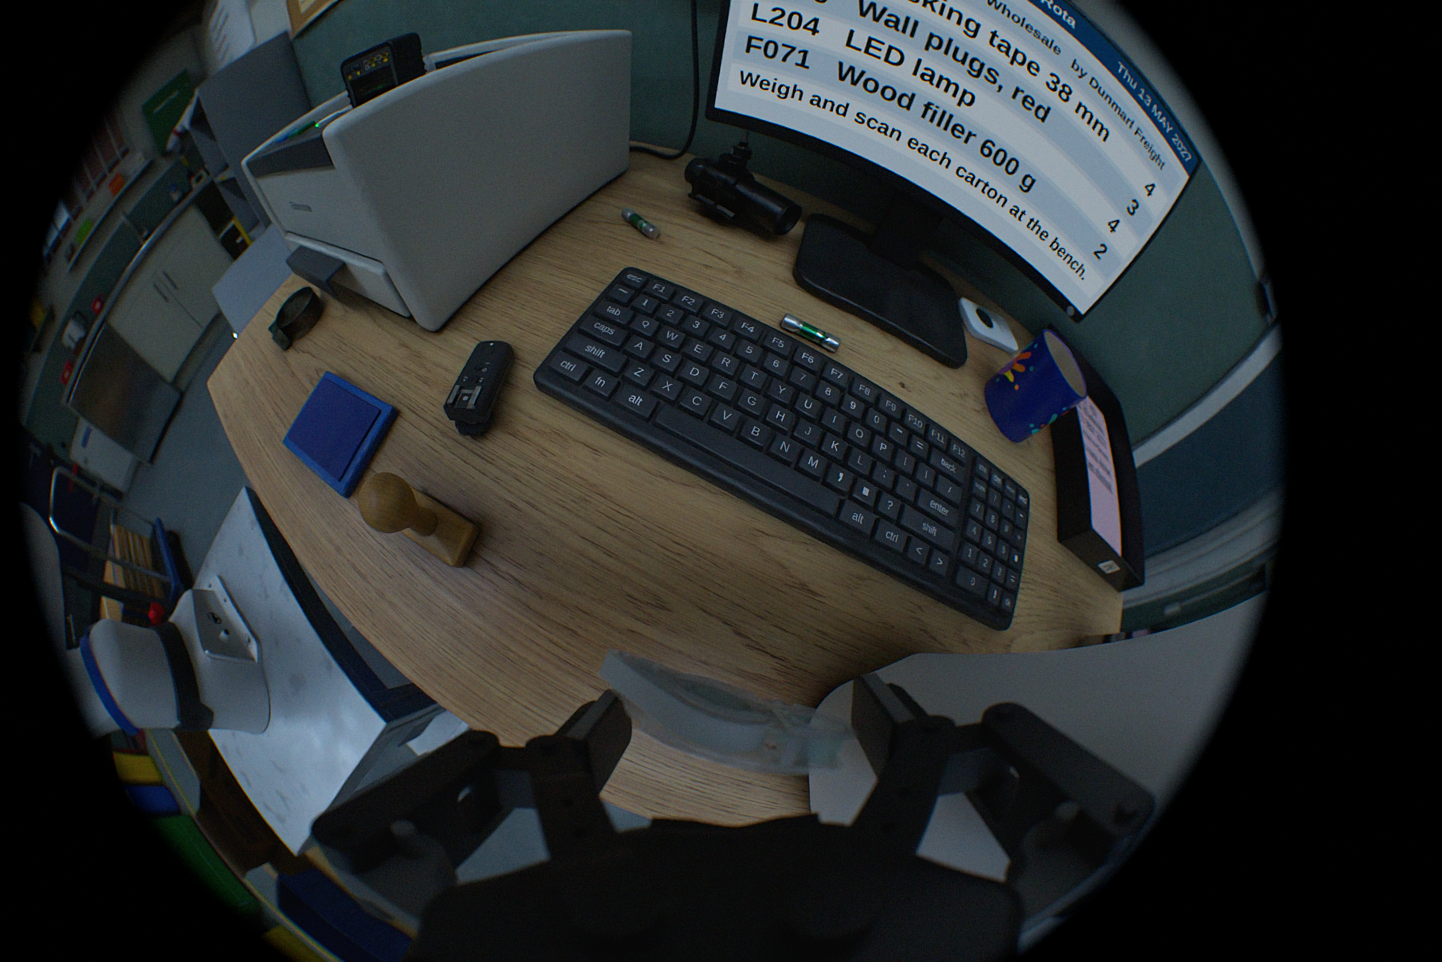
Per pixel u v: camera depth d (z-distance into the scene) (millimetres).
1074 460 230
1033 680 69
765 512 232
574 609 200
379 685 267
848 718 135
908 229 305
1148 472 582
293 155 129
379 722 219
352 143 118
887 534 207
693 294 285
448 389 258
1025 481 252
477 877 430
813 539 225
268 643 223
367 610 183
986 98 127
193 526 730
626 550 217
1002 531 206
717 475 227
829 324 310
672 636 196
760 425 235
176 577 512
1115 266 136
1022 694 66
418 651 177
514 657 184
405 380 260
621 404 238
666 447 234
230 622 209
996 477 224
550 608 199
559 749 67
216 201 876
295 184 167
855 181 380
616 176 396
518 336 283
